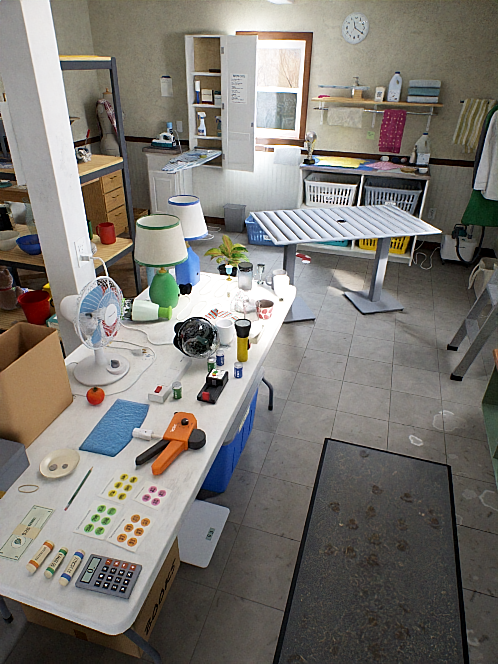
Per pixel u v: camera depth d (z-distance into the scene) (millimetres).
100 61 1939
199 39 4731
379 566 1894
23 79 1528
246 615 1725
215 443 1472
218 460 2054
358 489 2230
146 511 1248
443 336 3491
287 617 1716
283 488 2235
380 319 3698
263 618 1717
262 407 2746
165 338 2007
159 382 1679
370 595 1791
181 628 1681
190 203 2219
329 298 4002
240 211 5288
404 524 2067
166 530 1200
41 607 1059
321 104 4701
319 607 1749
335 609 1743
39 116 1577
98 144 5472
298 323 3617
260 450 2447
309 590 1804
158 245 2003
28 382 1393
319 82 4608
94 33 5016
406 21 4162
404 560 1919
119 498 1280
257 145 5083
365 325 3611
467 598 1795
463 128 4099
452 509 2144
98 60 1926
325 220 3485
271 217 3523
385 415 2706
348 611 1738
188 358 1816
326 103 4683
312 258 4787
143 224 2124
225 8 4532
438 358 3232
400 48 4274
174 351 1921
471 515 2123
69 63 1765
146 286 3766
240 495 2194
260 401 2793
